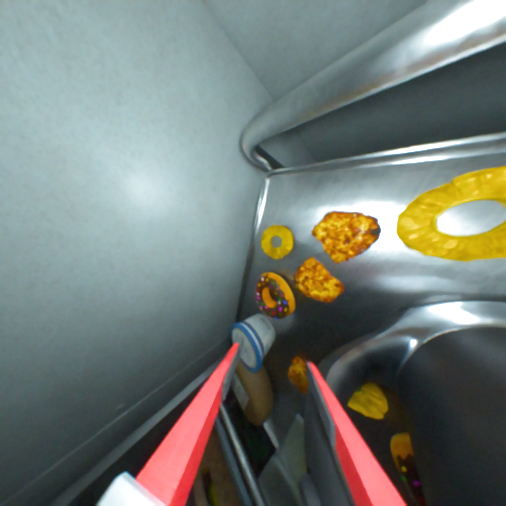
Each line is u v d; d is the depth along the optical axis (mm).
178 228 240
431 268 115
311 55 185
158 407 431
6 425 177
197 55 164
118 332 239
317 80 82
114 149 149
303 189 195
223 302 449
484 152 90
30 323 157
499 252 89
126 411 337
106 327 221
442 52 52
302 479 51
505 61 155
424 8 50
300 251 213
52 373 193
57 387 204
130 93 141
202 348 476
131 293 228
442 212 103
